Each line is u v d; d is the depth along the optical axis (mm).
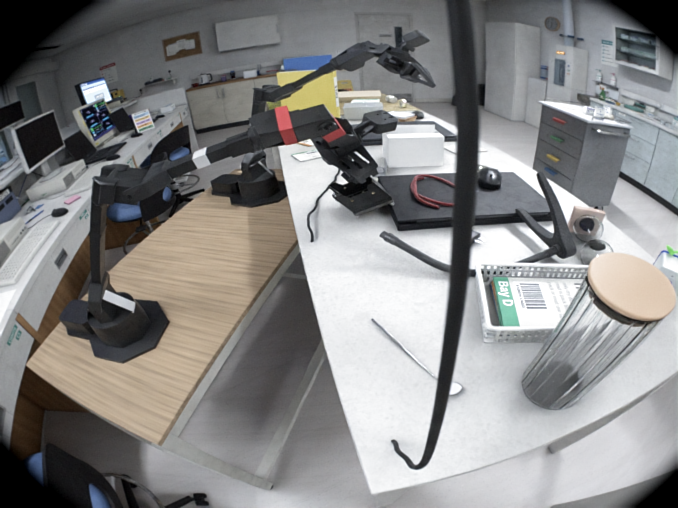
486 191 822
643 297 244
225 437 1170
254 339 1601
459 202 92
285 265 911
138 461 1027
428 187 846
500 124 4501
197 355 640
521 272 573
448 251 677
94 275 553
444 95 5674
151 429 493
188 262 893
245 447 1136
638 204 2525
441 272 628
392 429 390
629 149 2675
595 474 863
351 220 786
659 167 2365
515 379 432
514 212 737
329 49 4714
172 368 612
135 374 595
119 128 2445
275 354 1525
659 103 2350
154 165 495
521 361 456
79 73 3776
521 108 4550
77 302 701
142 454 1059
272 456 992
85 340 665
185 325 707
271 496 955
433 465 341
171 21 3667
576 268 549
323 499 949
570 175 2093
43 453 394
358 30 4519
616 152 1909
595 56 2913
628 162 2759
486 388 427
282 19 4140
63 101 4034
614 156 1934
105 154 1885
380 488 320
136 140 2132
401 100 1698
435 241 706
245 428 1210
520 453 338
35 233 1043
